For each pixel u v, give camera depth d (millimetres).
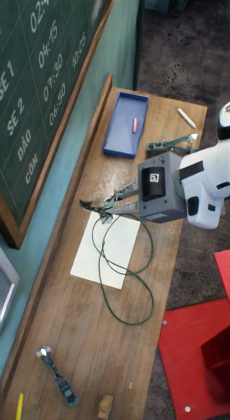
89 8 825
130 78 1752
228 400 1767
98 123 1203
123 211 859
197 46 2641
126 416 897
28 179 707
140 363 943
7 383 887
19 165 647
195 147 1190
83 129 1094
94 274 1028
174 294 1969
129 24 1406
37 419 892
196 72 2549
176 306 1945
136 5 1454
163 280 1025
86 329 973
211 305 1937
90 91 1068
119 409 902
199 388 1785
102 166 1159
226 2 2815
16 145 615
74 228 1080
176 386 1788
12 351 902
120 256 1049
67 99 827
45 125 728
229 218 2139
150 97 1264
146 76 2530
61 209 1047
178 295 1967
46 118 724
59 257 1046
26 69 582
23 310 932
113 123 1218
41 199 861
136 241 1067
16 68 548
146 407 1763
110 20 1099
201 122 1228
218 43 2654
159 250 1058
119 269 1034
